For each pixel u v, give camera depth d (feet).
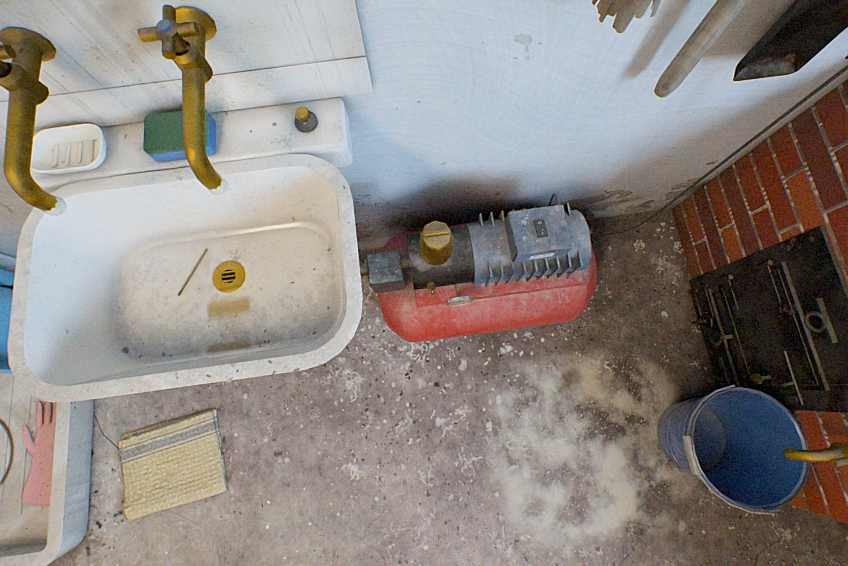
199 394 4.570
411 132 2.805
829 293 3.159
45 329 2.129
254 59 1.997
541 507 4.255
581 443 4.392
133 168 2.236
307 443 4.434
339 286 2.525
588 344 4.634
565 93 2.617
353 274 2.077
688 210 4.666
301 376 4.599
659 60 2.444
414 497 4.295
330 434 4.452
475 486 4.311
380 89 2.371
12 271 4.018
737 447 4.178
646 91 2.711
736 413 4.126
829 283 3.149
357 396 4.542
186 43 1.683
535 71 2.388
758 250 3.791
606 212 4.809
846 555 4.113
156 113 2.193
